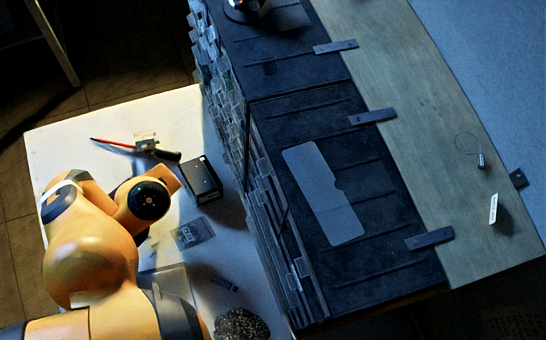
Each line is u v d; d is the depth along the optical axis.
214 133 1.186
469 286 0.825
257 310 1.059
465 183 0.612
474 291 0.812
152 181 0.779
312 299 0.685
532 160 0.565
